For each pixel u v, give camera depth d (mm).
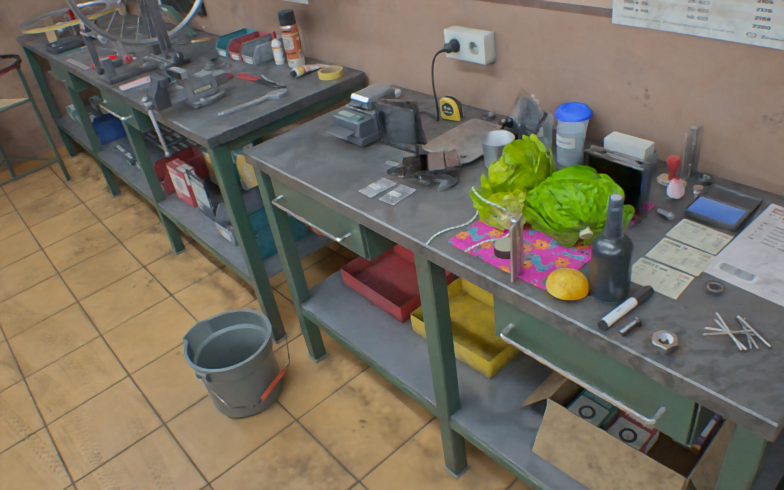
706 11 1205
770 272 1065
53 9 3895
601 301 1058
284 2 2385
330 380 2155
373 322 1964
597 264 1022
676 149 1410
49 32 3375
